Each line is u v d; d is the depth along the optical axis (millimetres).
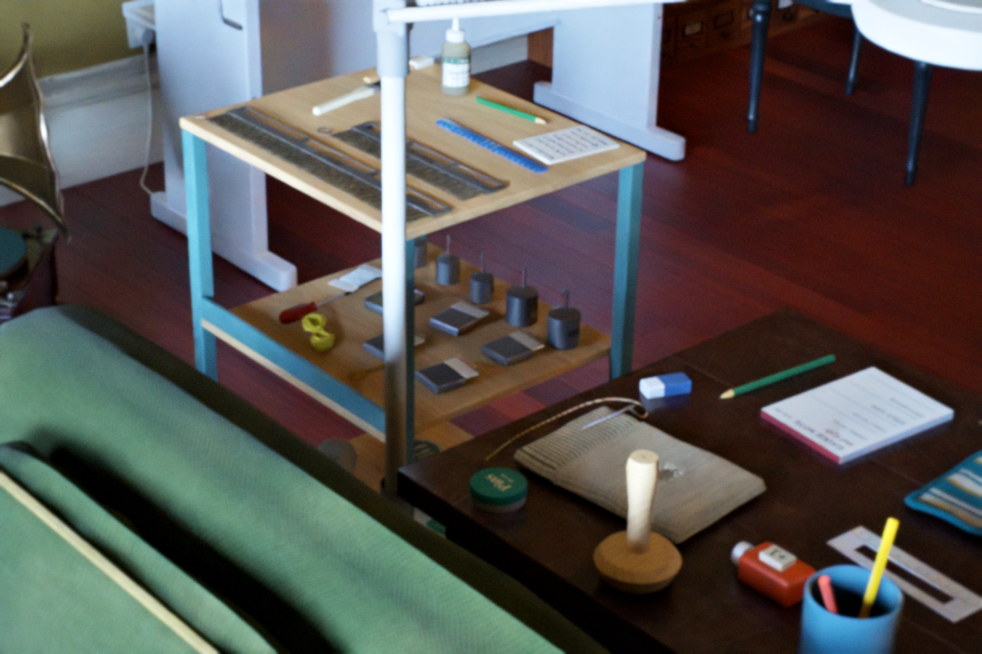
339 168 2343
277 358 2470
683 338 3581
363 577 1441
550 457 1770
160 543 1577
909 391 1915
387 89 1828
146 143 4226
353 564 1454
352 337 2550
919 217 4075
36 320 1787
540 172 2349
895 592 1466
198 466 1572
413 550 1440
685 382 1915
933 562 1669
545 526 1708
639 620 1588
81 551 1518
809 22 5143
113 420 1645
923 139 4457
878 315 3676
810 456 1819
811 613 1451
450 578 1411
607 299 3715
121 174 4200
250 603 1496
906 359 3524
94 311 1816
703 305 3700
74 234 3929
